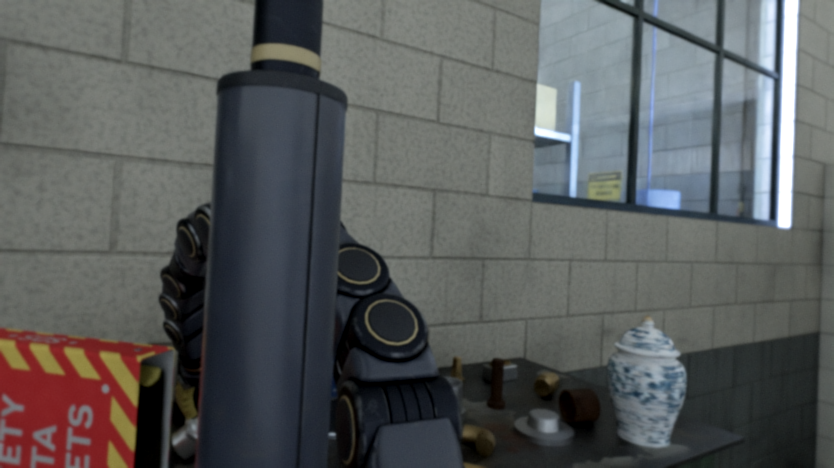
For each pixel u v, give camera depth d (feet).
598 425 3.447
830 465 9.154
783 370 8.622
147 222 3.427
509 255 5.204
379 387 1.003
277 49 0.617
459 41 4.834
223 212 0.588
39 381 1.673
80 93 3.215
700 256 7.168
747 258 7.903
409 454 0.928
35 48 3.101
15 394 1.692
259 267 0.573
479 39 4.965
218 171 0.599
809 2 9.060
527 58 5.318
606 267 6.046
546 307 5.504
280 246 0.578
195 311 2.058
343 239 1.296
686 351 7.000
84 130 3.228
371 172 4.337
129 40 3.364
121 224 3.345
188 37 3.551
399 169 4.490
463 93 4.866
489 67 5.038
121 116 3.337
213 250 0.598
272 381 0.575
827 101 9.517
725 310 7.564
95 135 3.260
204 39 3.608
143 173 3.409
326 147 0.614
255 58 0.628
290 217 0.583
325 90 0.608
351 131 4.235
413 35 4.556
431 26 4.659
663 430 3.102
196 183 3.589
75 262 3.211
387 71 4.411
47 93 3.125
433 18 4.670
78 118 3.210
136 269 3.393
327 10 4.109
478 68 4.976
